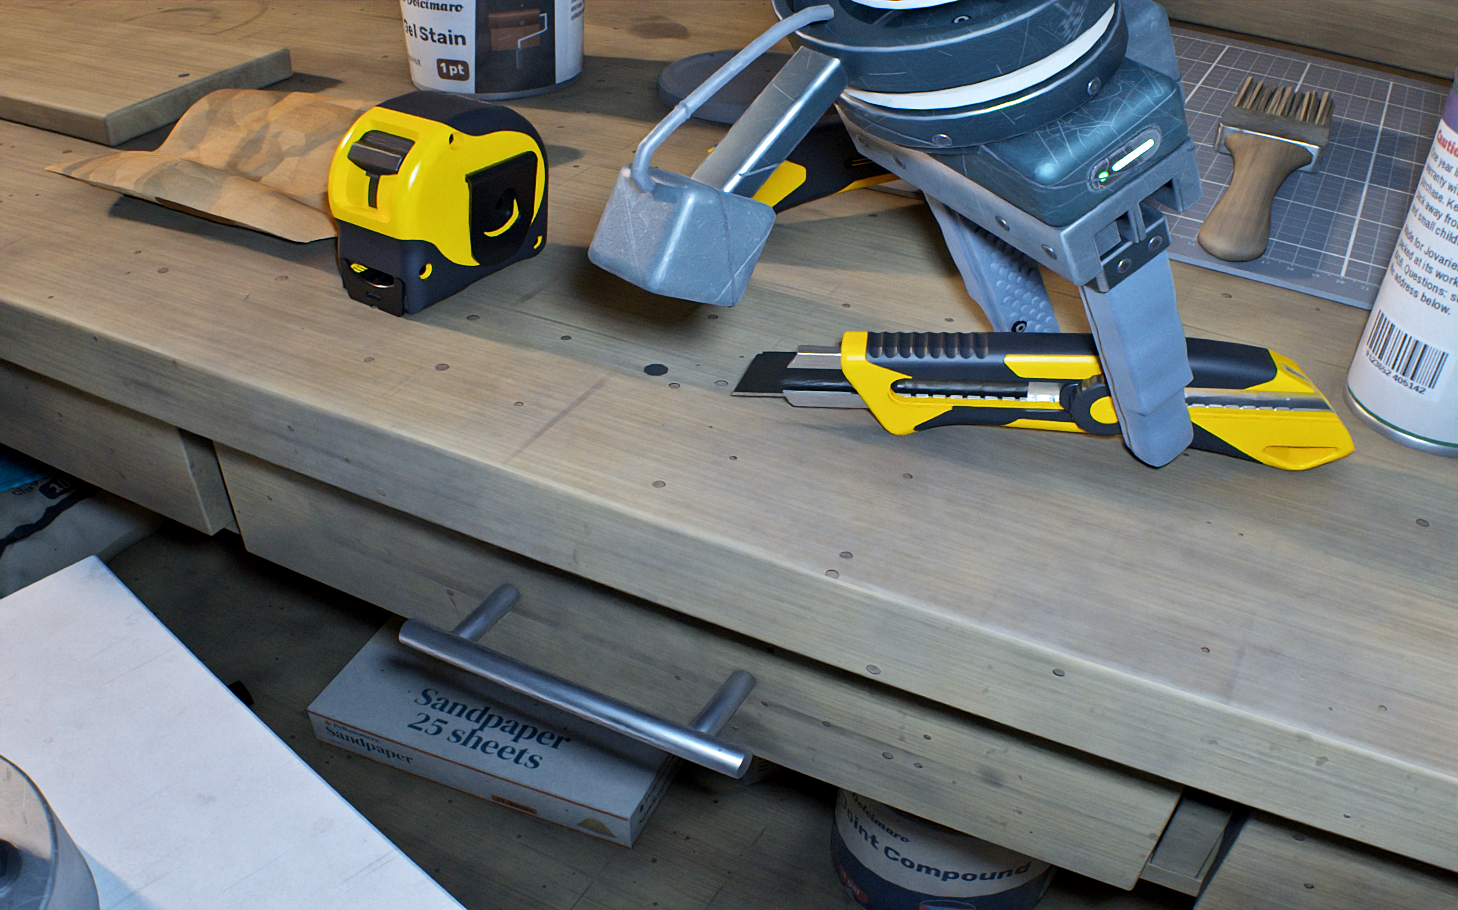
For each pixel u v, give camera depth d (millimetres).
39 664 513
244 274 464
